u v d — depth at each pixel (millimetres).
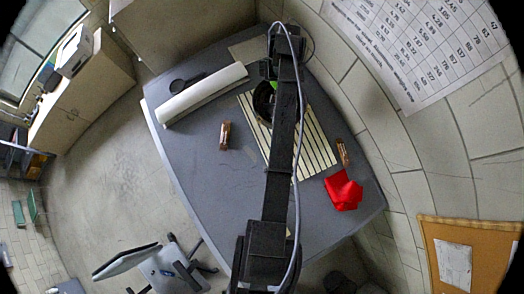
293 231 743
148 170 1695
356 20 404
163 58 891
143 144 1733
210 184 775
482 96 157
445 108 284
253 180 775
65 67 921
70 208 1635
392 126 528
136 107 1794
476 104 182
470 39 123
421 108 367
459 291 258
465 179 274
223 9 792
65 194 1663
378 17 327
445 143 325
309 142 789
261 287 295
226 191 771
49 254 1285
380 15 316
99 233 1595
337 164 778
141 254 809
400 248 751
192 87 786
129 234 1601
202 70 851
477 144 210
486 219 191
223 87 807
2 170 766
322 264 1542
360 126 717
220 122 811
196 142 801
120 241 1587
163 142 804
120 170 1699
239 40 874
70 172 1707
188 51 960
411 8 219
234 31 1002
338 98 763
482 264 171
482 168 205
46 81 938
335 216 747
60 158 1740
